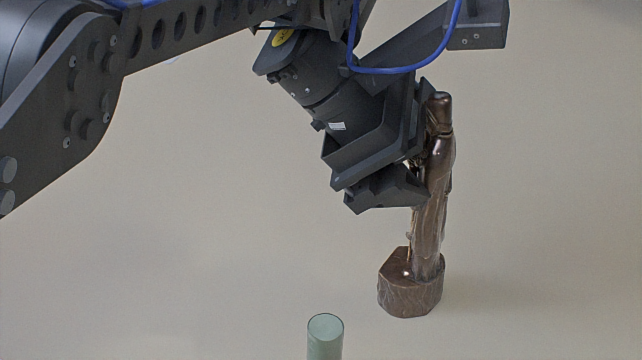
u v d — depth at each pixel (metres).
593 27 1.450
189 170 1.250
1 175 0.463
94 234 1.182
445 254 1.179
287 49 0.931
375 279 1.153
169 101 1.327
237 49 1.396
